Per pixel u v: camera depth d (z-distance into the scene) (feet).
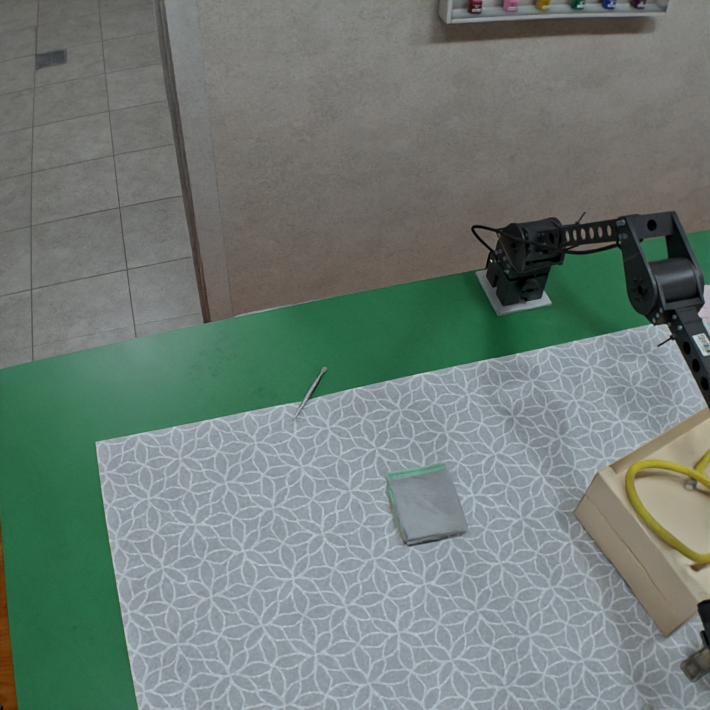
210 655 3.551
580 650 3.521
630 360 4.530
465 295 4.852
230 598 3.718
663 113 6.772
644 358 4.539
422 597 3.707
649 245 5.135
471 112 6.353
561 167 7.105
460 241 7.651
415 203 7.093
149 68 10.967
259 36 5.348
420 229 7.388
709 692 3.356
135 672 3.500
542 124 6.617
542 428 4.258
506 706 3.381
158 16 5.115
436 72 5.943
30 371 4.548
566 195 7.435
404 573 3.782
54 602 3.711
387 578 3.768
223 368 4.539
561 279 4.935
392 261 7.666
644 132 6.932
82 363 4.576
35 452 4.219
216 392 4.440
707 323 4.704
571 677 3.446
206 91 5.593
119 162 9.617
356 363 4.548
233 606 3.694
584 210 7.671
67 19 12.086
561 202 7.503
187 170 6.161
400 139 6.439
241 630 3.623
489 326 4.703
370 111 6.132
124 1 12.381
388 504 4.004
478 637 3.581
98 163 9.621
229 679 3.483
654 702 3.349
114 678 3.492
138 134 9.964
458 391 4.410
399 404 4.364
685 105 6.735
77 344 7.872
